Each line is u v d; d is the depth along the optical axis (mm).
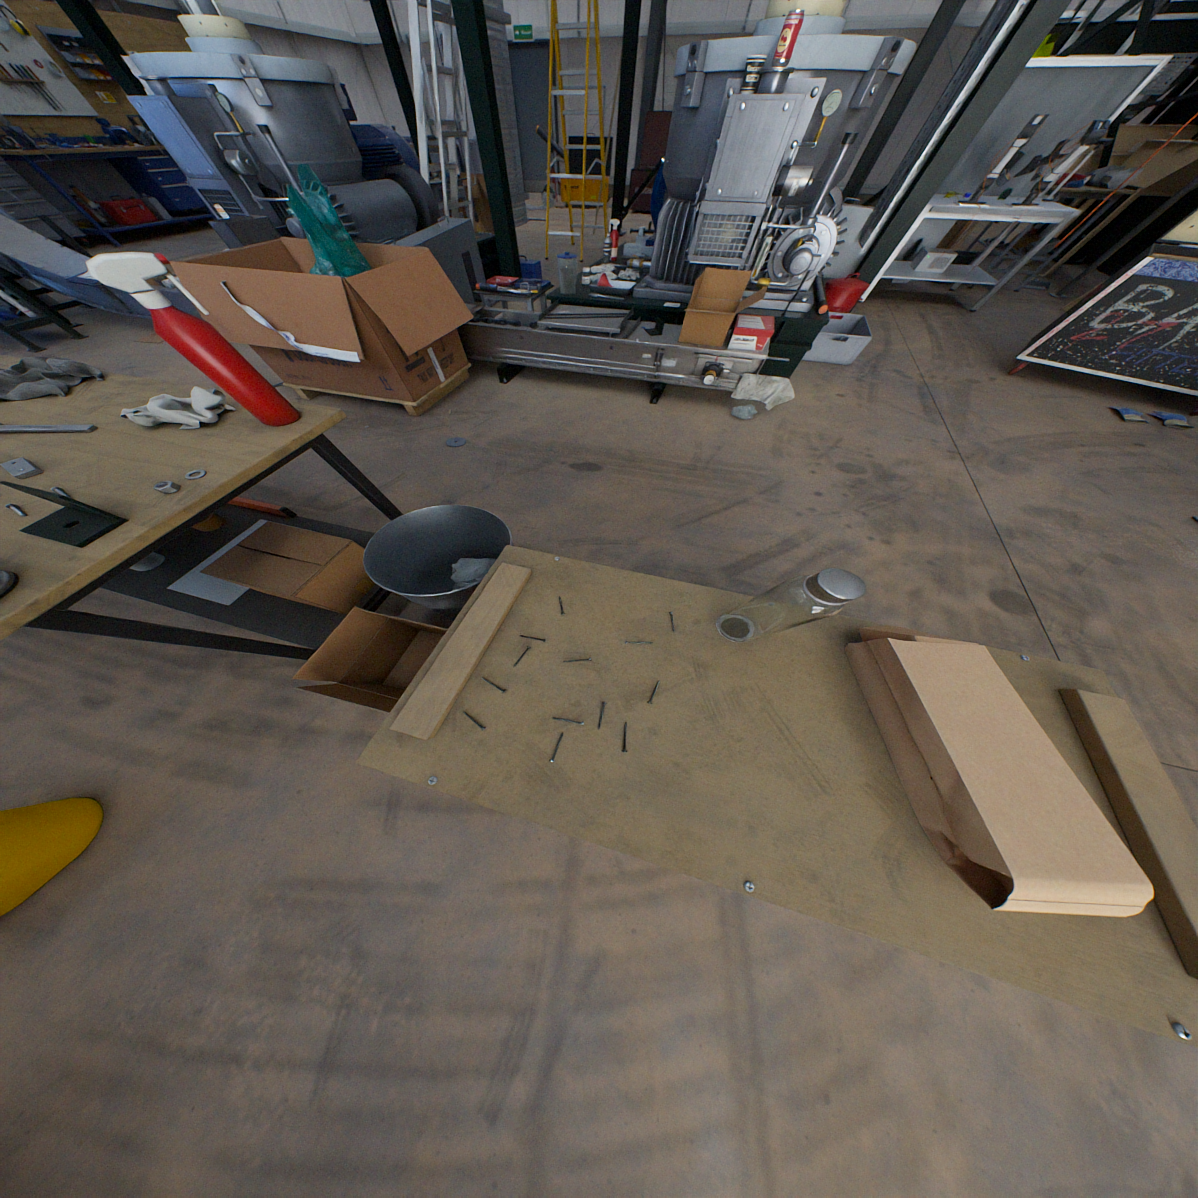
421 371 1835
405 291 1522
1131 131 3484
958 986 677
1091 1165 561
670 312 2092
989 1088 606
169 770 893
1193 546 1394
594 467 1688
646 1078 610
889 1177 554
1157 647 1122
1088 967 295
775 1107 593
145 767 897
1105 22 2966
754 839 346
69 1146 566
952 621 1176
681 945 709
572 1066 617
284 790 868
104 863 781
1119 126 3476
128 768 895
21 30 3730
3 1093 597
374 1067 615
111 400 660
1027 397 2152
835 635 485
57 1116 583
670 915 736
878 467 1702
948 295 3435
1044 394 2177
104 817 832
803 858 337
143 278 413
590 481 1622
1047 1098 600
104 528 445
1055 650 1113
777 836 348
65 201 4488
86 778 881
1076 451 1797
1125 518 1491
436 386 1978
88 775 885
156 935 713
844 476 1657
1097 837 292
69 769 893
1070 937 306
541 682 442
